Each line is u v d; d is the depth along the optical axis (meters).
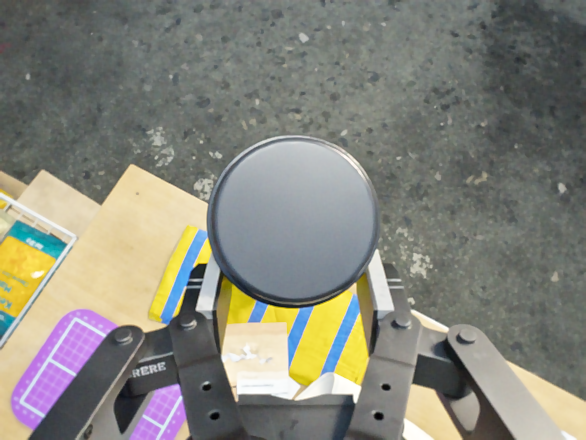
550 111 1.462
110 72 1.500
